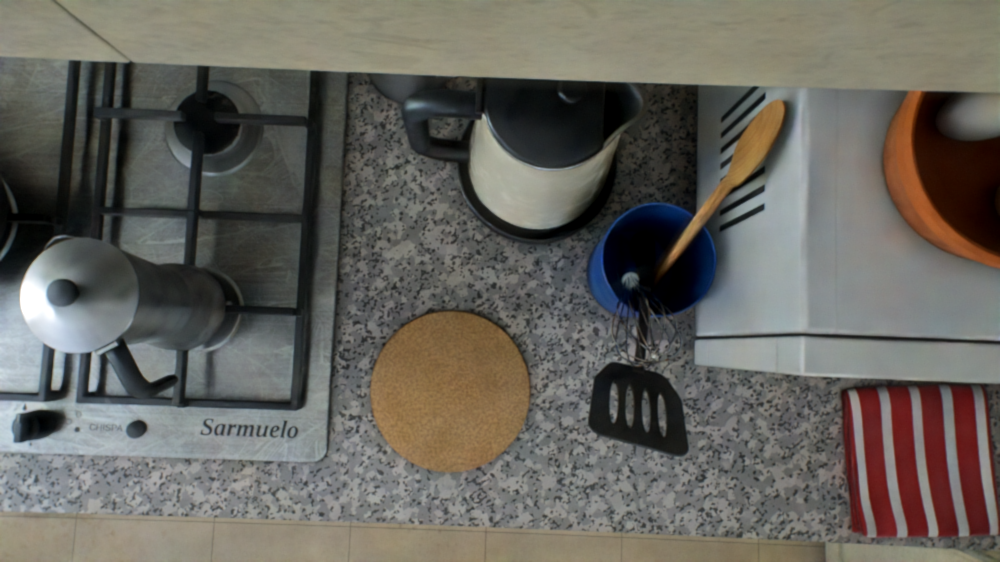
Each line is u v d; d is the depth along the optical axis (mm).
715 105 698
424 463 732
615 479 740
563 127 545
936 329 484
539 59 194
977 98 455
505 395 738
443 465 732
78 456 743
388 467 741
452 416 736
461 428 735
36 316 525
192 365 744
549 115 545
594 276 689
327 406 741
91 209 759
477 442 734
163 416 739
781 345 518
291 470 741
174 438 737
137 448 736
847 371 484
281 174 762
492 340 743
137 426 733
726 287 643
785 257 517
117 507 738
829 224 491
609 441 744
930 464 734
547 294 757
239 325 747
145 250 755
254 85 771
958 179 485
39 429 715
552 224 712
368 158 771
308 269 753
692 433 744
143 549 1610
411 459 732
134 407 740
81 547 1610
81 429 738
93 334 524
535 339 753
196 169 718
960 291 487
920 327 485
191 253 711
